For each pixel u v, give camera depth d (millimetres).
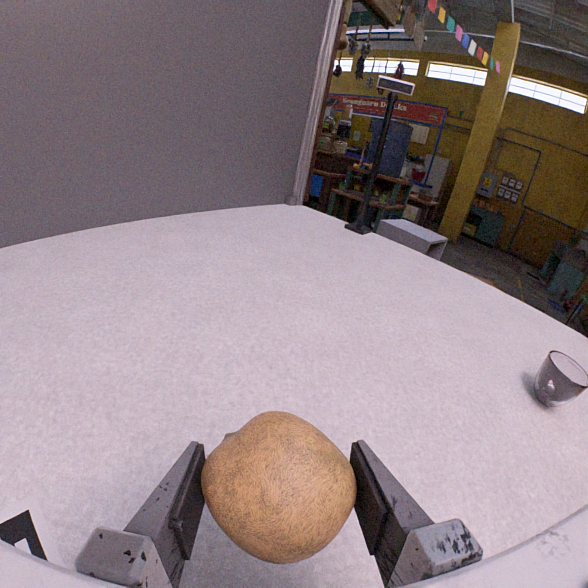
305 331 300
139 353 224
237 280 372
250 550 56
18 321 210
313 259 485
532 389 260
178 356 232
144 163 467
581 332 2391
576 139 3596
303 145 769
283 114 666
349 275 453
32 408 145
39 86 261
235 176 655
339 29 781
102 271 326
